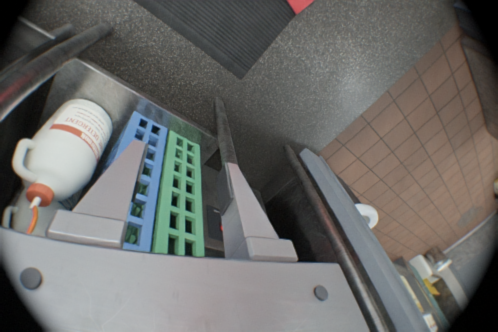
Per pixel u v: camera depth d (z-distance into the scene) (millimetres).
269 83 889
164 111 630
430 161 1404
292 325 72
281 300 78
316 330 74
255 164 1138
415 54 912
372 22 803
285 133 1053
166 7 666
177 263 73
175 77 811
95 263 62
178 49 755
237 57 802
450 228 2258
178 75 808
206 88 857
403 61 925
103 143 551
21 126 563
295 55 838
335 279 96
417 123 1168
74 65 510
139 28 691
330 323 78
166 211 453
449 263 2566
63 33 588
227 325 64
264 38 778
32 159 391
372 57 892
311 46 827
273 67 852
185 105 883
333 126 1078
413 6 781
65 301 50
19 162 356
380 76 953
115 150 584
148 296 61
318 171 1007
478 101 1155
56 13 606
